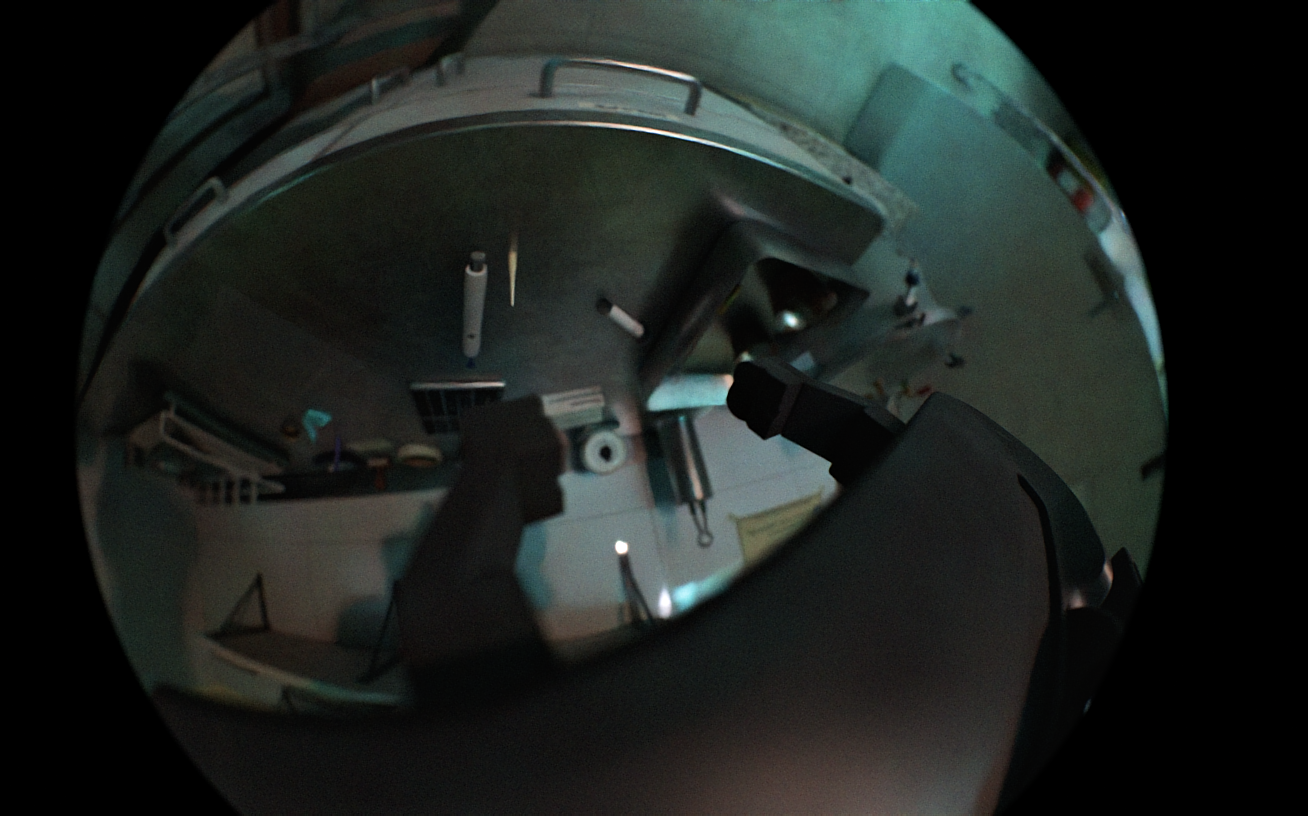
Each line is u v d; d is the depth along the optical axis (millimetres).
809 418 77
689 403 429
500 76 188
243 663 140
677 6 285
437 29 232
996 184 219
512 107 129
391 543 504
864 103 477
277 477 449
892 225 554
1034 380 301
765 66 448
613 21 333
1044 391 270
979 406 501
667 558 607
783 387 72
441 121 104
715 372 454
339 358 229
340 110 149
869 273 380
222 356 135
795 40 328
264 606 332
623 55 442
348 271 153
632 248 216
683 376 439
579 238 198
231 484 391
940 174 385
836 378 459
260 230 82
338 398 286
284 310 148
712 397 443
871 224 195
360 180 101
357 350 230
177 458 143
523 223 174
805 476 742
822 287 230
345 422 341
